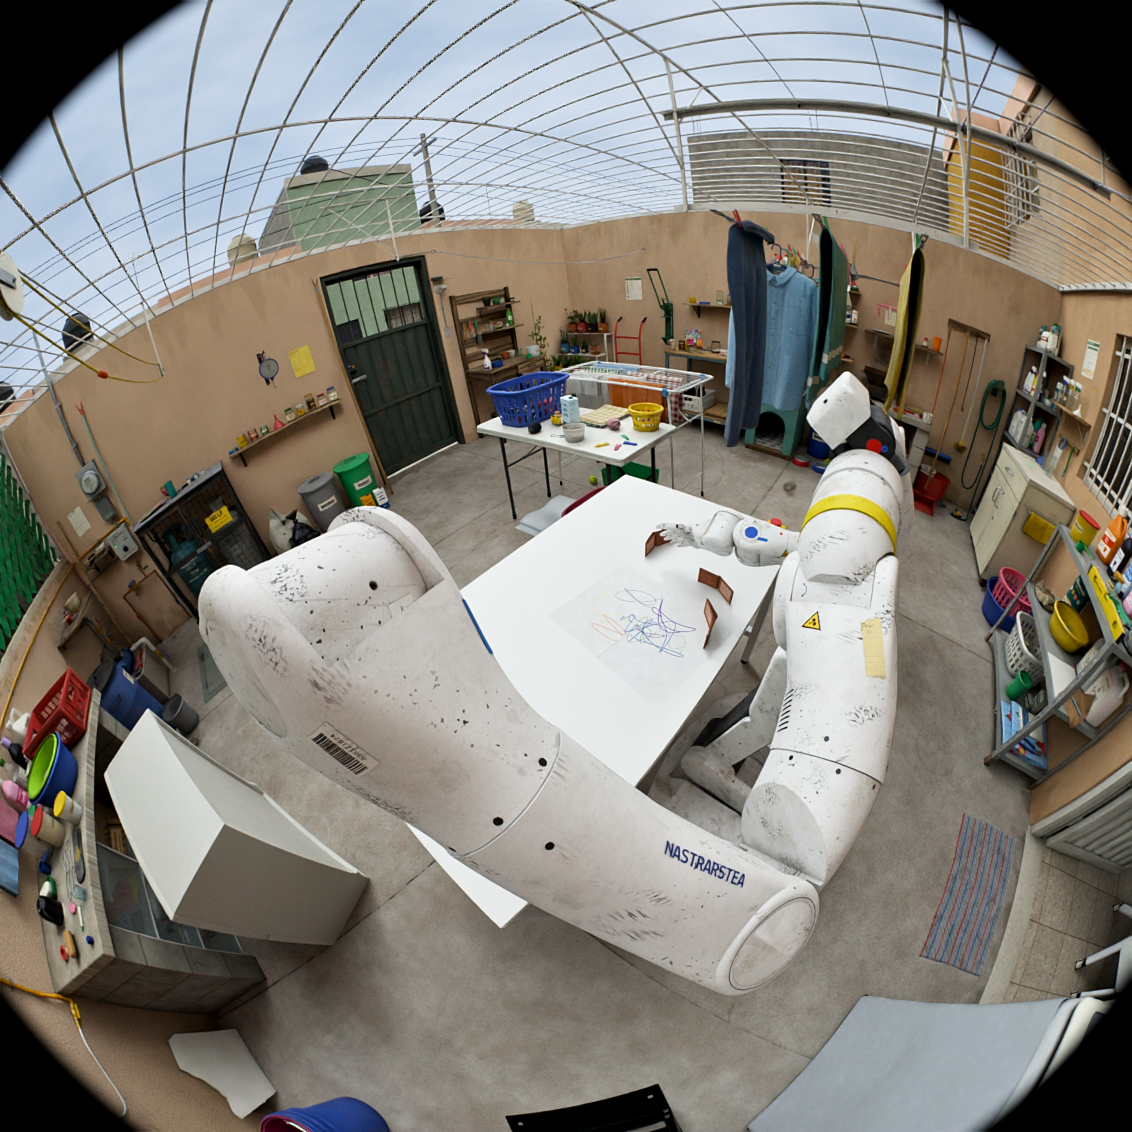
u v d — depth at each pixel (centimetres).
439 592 15.6
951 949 47.0
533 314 393.4
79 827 40.4
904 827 93.3
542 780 13.6
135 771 64.5
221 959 58.0
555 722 80.6
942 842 81.5
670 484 294.4
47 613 95.2
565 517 139.2
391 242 240.0
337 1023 61.2
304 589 11.9
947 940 50.8
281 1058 40.7
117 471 155.6
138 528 162.2
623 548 122.3
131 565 186.9
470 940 93.4
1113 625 37.5
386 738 11.2
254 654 9.6
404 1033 63.2
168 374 161.6
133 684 133.6
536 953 89.6
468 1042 63.1
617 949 88.5
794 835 18.8
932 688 132.8
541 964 86.4
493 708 14.4
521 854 12.3
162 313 134.0
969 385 179.4
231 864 57.7
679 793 95.9
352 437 311.8
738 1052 50.8
